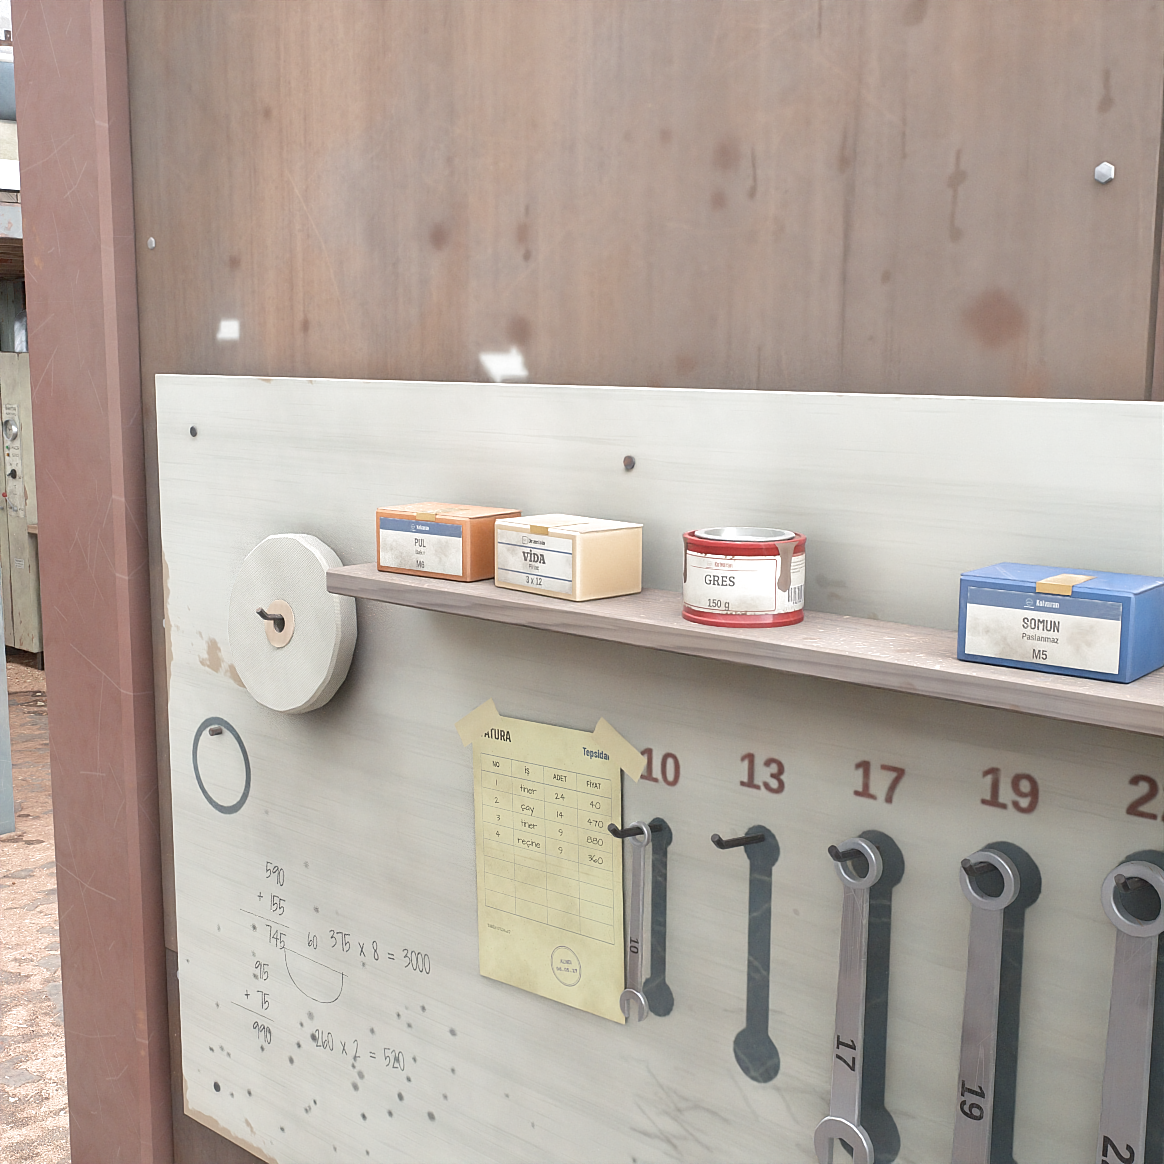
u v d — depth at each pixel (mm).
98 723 1500
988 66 837
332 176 1217
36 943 4617
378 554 1078
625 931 1065
